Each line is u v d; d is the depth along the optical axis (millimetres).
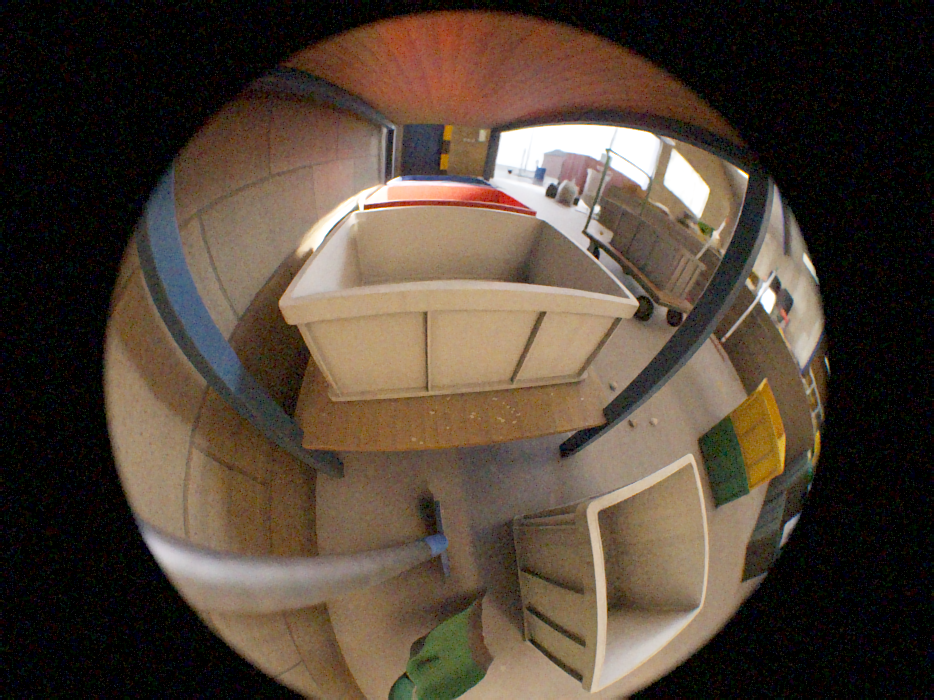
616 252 1163
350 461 508
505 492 514
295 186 280
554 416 409
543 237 532
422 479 512
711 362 1067
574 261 431
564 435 624
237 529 142
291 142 179
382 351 305
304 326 226
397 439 350
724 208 3513
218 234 128
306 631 126
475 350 339
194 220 67
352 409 369
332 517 412
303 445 313
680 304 925
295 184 276
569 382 462
